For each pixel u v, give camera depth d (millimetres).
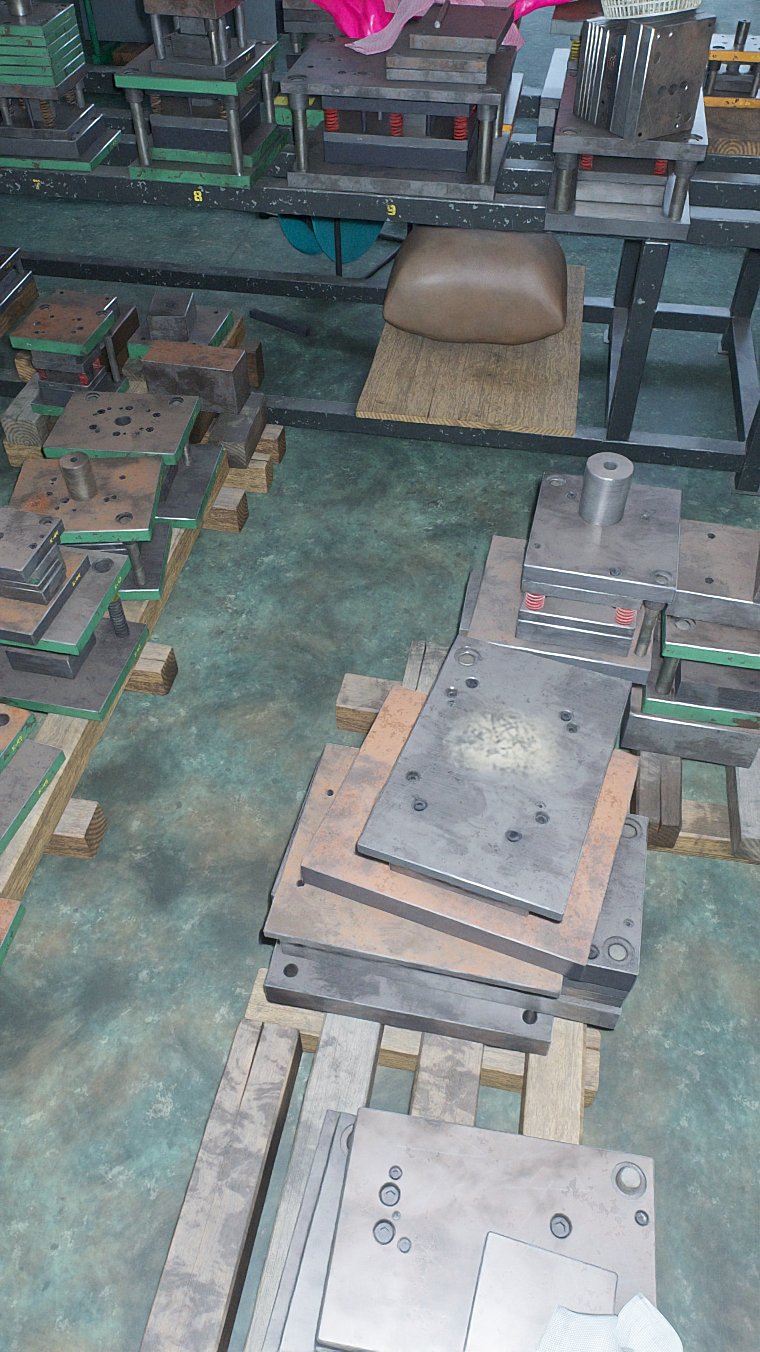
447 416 2163
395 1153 827
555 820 958
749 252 2379
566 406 2189
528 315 2231
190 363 2071
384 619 1892
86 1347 1094
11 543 1372
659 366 2529
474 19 1769
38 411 2133
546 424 2140
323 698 1753
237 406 2116
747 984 1382
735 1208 1187
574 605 1228
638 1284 761
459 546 2040
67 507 1638
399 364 2316
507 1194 805
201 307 2344
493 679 1086
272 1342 967
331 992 1182
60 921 1454
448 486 2182
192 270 2698
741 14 4785
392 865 1055
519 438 2166
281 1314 983
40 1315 1115
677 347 2595
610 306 2545
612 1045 1324
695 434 2317
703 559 1362
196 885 1495
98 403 1857
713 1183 1206
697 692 1415
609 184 1706
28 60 1794
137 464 1721
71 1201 1196
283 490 2175
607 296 2793
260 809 1590
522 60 4300
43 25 1753
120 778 1634
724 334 2567
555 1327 710
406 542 2050
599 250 2997
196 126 1830
